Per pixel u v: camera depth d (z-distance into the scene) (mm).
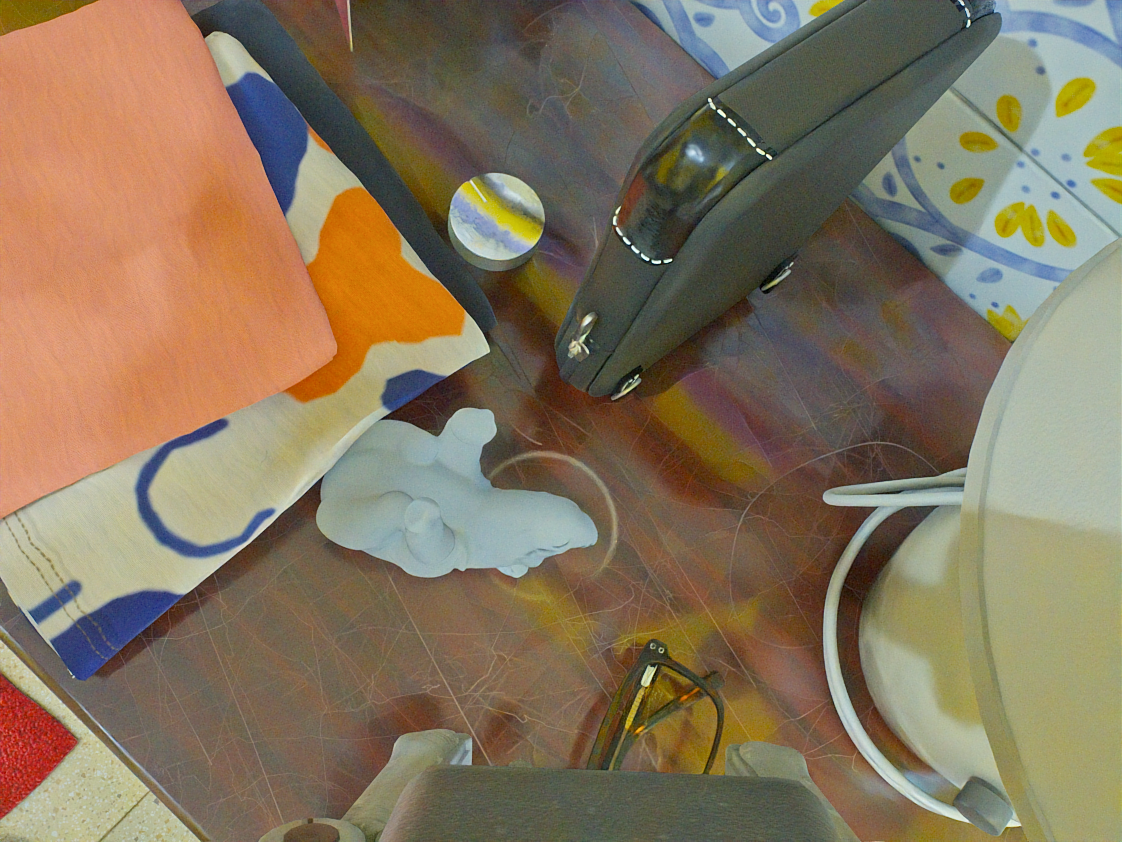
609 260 283
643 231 251
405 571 371
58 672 342
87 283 344
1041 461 200
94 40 370
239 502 342
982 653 205
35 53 368
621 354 333
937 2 249
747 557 395
